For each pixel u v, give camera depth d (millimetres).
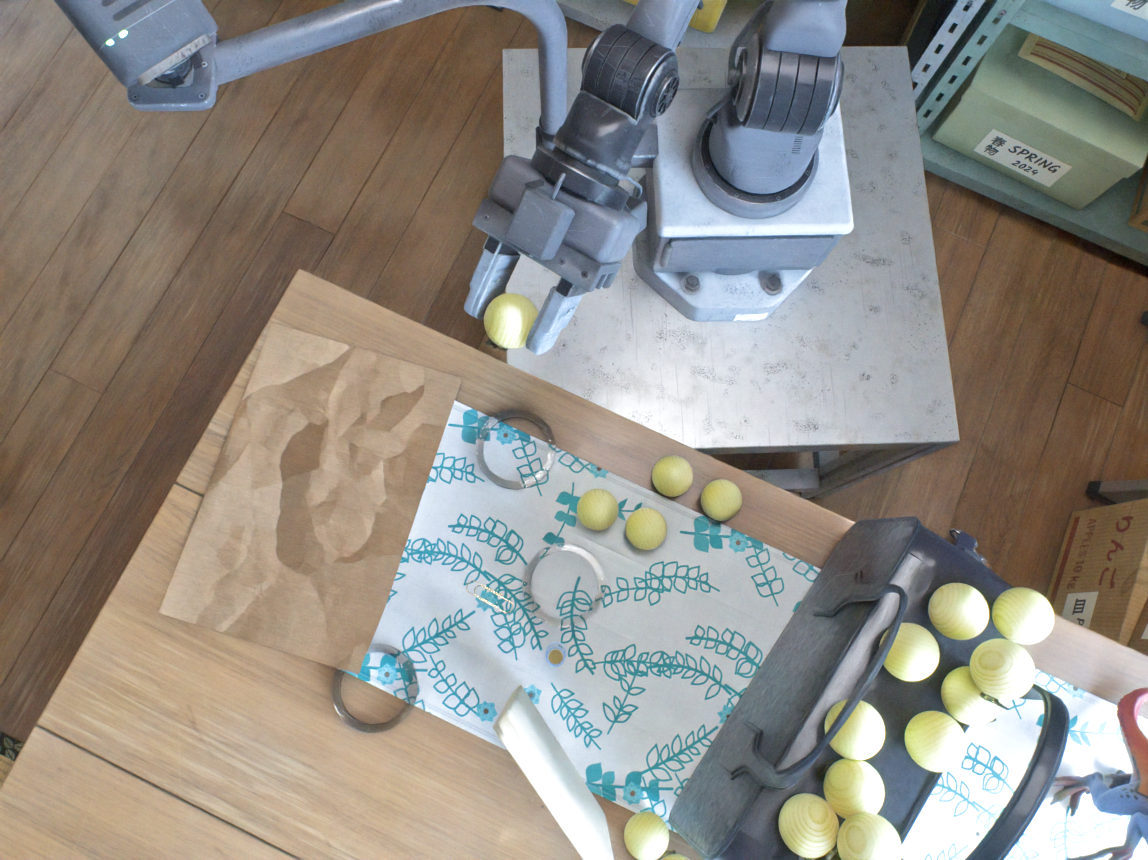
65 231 1613
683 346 1011
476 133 1688
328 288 851
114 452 1525
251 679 767
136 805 741
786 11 663
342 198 1648
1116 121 1433
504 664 777
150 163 1650
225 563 786
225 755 752
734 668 783
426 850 741
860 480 1314
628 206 636
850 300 1031
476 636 781
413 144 1678
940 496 1561
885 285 1037
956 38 1306
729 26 1647
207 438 813
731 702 776
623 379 999
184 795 744
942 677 599
